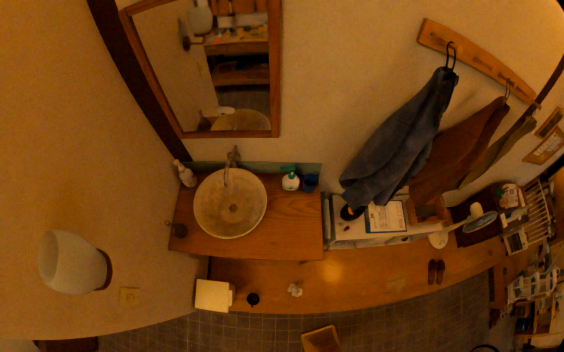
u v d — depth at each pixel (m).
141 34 0.367
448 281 1.258
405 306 1.418
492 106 0.382
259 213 0.873
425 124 0.463
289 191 0.984
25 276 0.138
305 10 0.359
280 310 1.274
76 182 0.348
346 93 0.579
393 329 1.317
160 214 0.798
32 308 0.122
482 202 1.150
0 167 0.111
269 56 0.460
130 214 0.588
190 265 1.080
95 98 0.388
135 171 0.623
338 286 1.352
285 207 0.944
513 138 0.456
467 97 0.483
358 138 0.771
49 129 0.245
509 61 0.275
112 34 0.343
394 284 1.321
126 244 0.548
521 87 0.312
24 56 0.114
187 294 0.986
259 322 1.434
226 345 1.311
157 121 0.689
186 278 1.005
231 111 0.651
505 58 0.277
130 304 0.492
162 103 0.590
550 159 0.608
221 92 0.578
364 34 0.395
